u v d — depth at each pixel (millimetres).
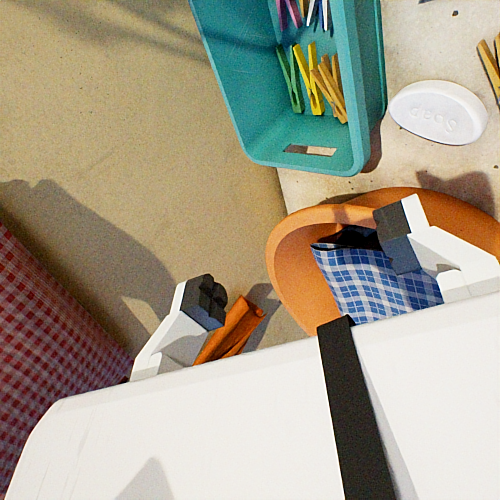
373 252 495
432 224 380
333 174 407
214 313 149
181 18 424
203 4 378
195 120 482
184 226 523
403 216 112
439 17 334
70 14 340
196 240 549
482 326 73
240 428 88
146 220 472
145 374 130
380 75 390
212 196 547
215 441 90
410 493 63
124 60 390
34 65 331
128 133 418
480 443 62
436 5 330
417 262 116
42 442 126
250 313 686
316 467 74
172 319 143
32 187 360
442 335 76
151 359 133
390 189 481
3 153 333
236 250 628
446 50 348
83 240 416
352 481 64
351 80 321
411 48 366
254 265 681
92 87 374
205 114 491
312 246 571
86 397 129
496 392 65
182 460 92
